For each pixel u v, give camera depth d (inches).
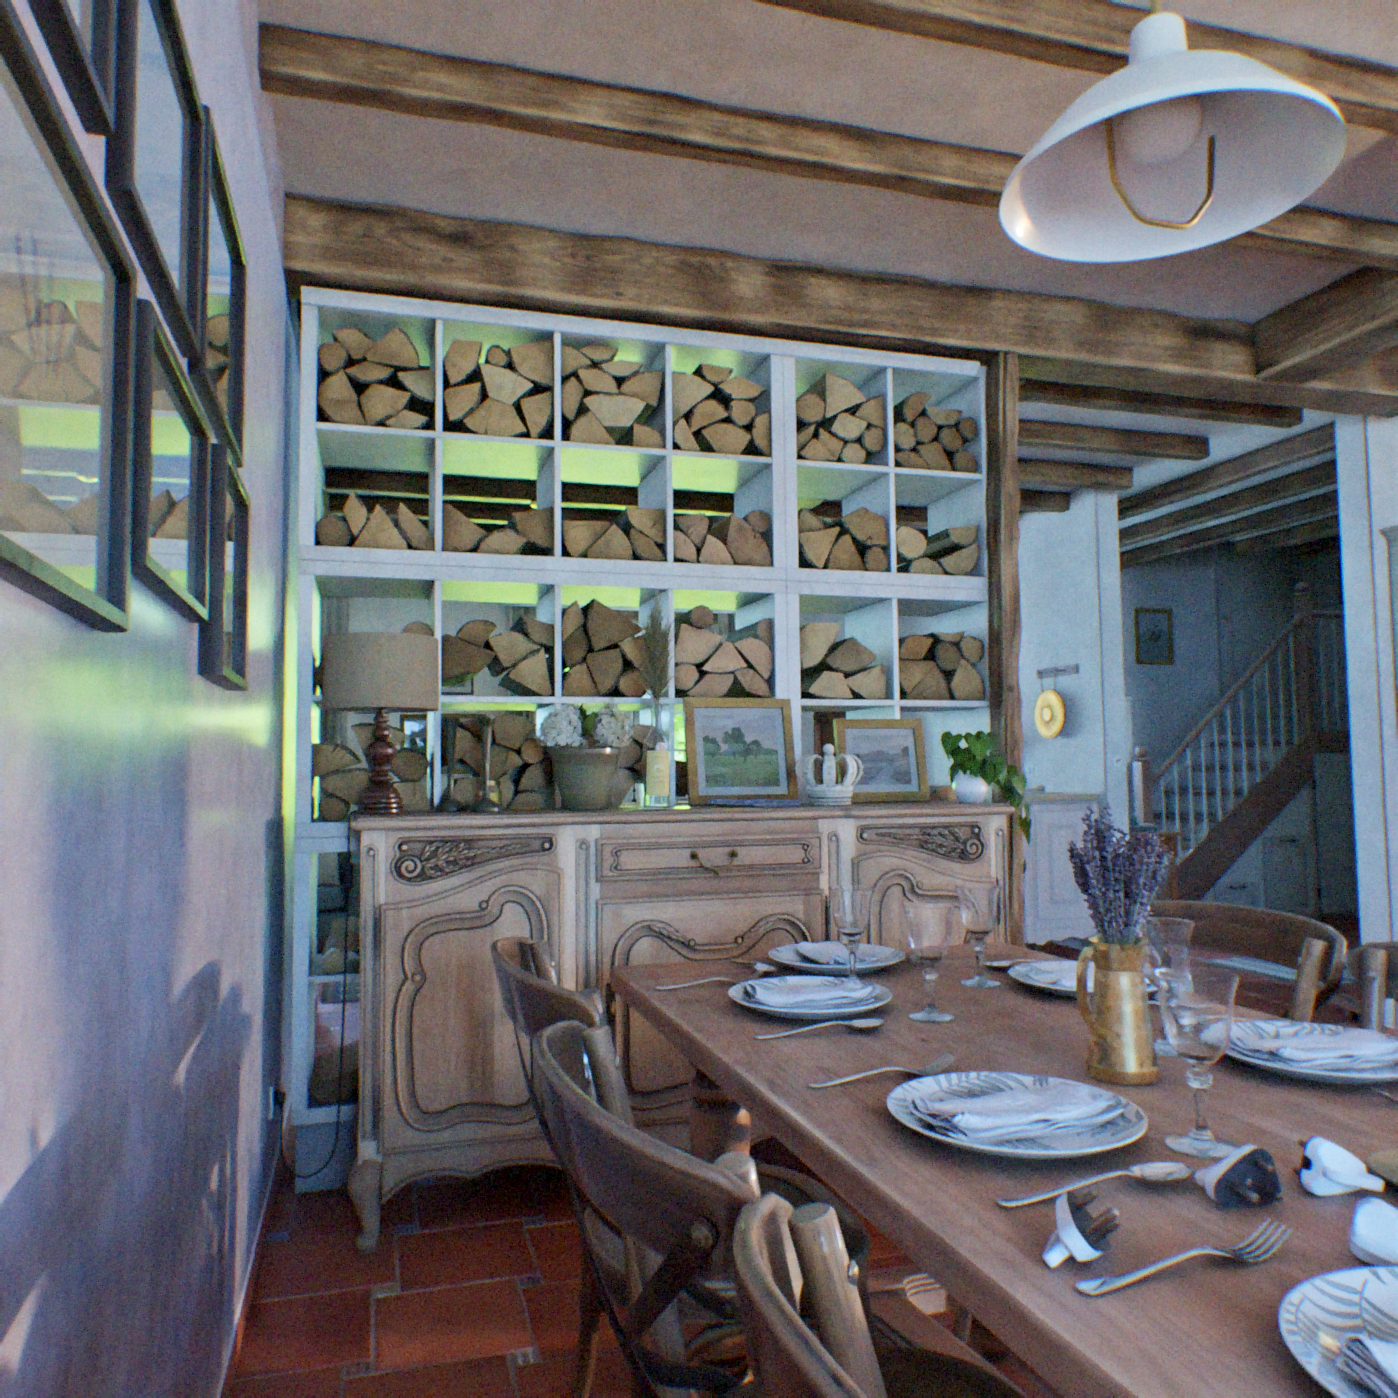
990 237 131.01
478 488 235.67
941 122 107.48
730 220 126.31
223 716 73.65
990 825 123.91
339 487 227.24
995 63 98.53
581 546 130.98
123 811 43.99
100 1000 40.49
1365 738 177.51
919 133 109.32
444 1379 80.90
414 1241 104.71
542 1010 56.51
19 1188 31.23
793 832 116.92
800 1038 61.50
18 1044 31.03
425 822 104.98
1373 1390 25.75
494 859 107.69
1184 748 301.17
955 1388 48.01
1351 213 126.14
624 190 119.53
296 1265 99.84
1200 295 147.85
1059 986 71.49
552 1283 95.98
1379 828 174.90
